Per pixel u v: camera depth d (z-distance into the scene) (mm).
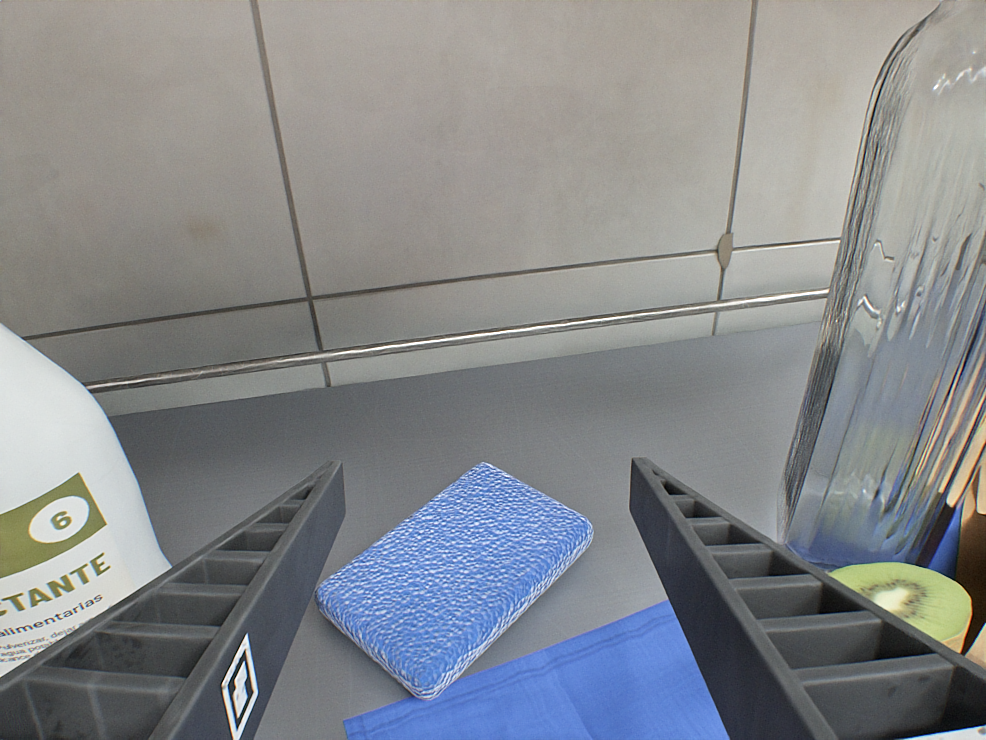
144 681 86
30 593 165
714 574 116
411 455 340
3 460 150
